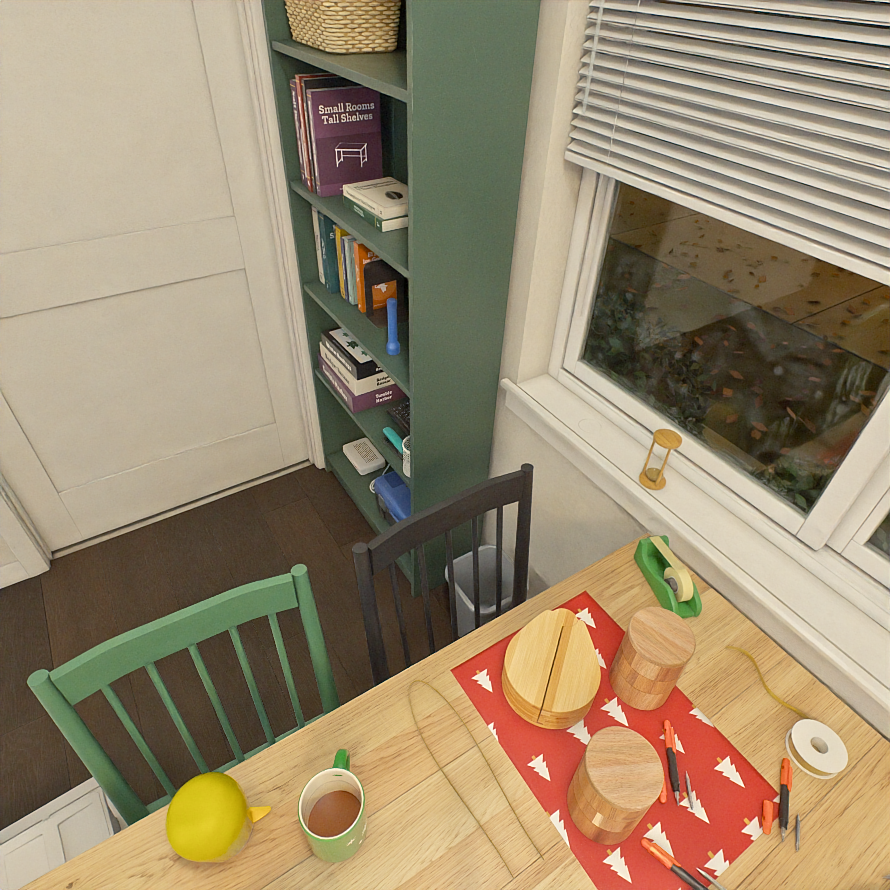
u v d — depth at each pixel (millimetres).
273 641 1810
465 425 1576
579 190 1244
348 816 774
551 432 1428
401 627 1160
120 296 1692
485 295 1348
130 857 756
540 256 1296
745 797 834
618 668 919
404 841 780
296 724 1623
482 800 820
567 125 1137
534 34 1054
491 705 922
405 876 751
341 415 2253
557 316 1438
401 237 1368
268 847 769
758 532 1146
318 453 2347
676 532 1159
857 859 781
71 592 1918
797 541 1082
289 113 1555
